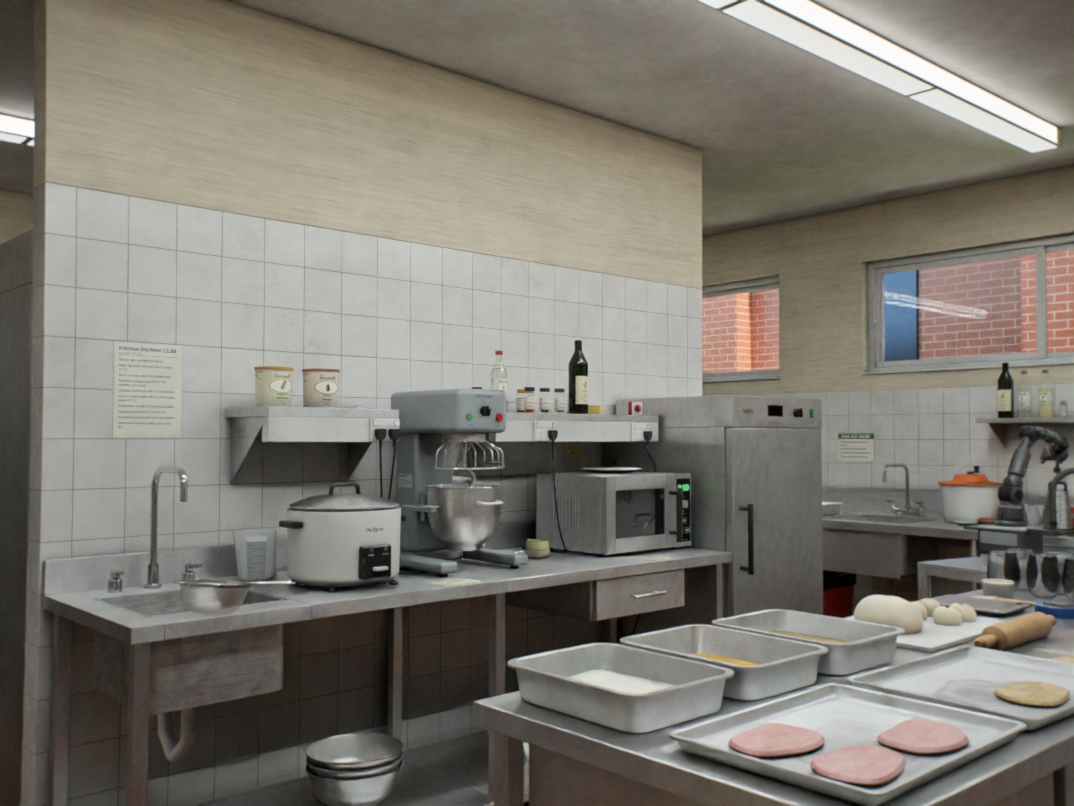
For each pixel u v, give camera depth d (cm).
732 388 688.9
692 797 136.2
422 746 372.7
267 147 339.5
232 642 268.2
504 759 168.7
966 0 331.7
